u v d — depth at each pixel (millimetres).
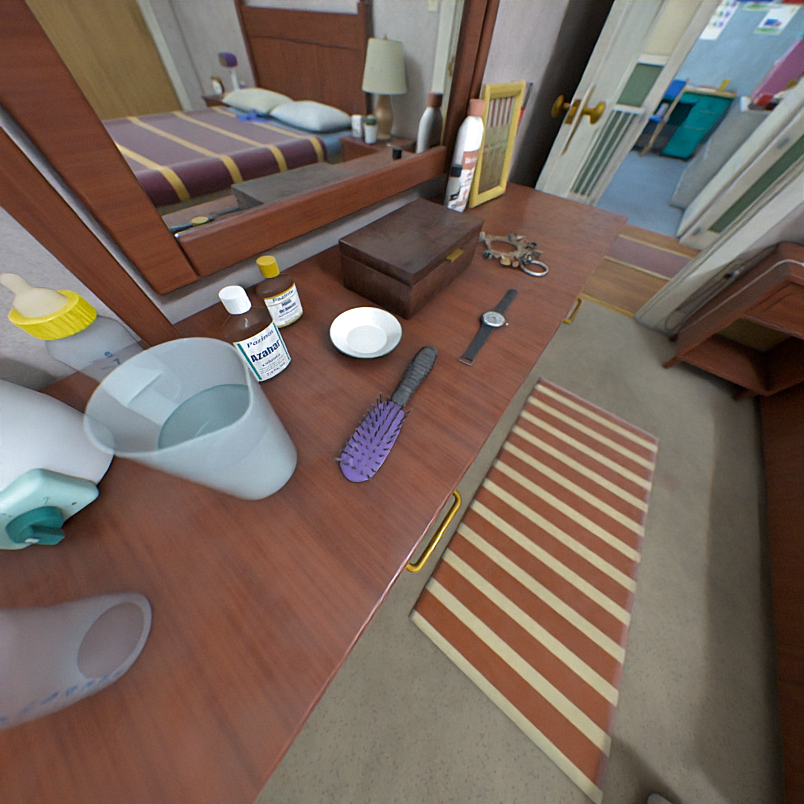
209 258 344
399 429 305
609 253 2280
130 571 225
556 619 841
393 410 315
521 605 858
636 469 1146
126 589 218
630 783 667
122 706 182
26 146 244
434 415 328
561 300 481
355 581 228
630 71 1148
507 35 655
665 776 675
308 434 306
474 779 659
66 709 180
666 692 763
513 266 530
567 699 741
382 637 803
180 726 178
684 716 737
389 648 790
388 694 736
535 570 915
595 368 1492
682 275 1493
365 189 479
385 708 721
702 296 1490
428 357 361
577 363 1508
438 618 830
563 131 883
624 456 1179
